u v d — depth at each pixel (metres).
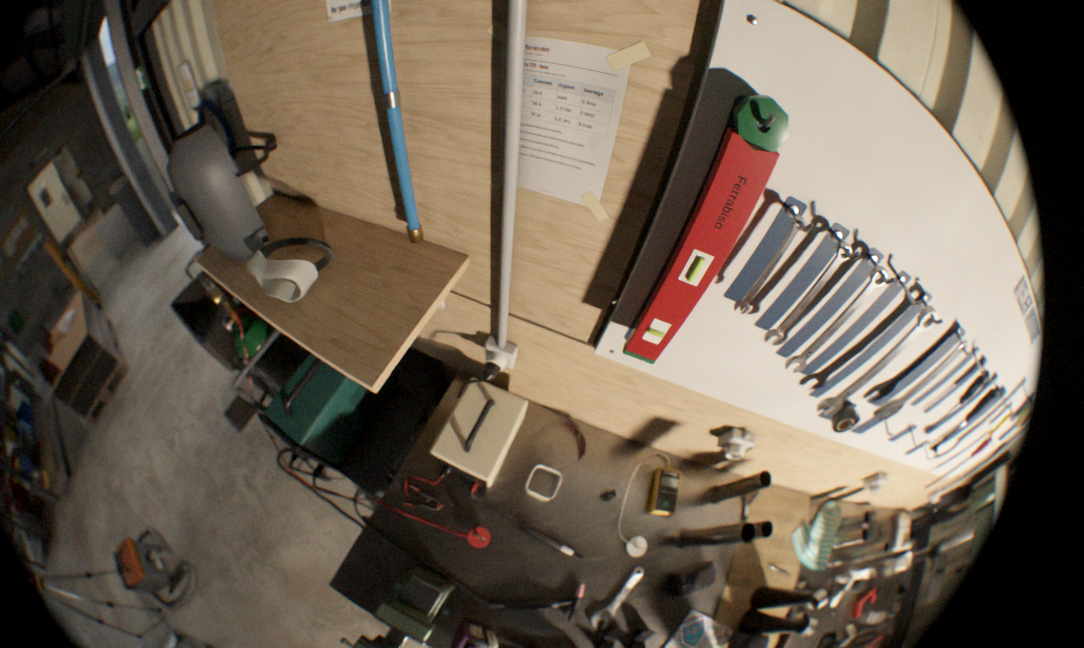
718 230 0.292
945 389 0.187
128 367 1.787
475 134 0.418
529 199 0.462
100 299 2.281
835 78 0.147
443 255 0.612
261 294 0.546
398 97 0.378
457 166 0.473
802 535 0.585
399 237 0.645
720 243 0.300
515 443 0.897
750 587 0.529
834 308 0.299
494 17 0.286
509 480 0.827
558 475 0.791
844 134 0.176
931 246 0.149
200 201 0.441
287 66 0.438
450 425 0.785
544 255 0.529
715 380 0.519
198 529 1.160
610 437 0.903
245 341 1.058
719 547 0.644
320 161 0.600
